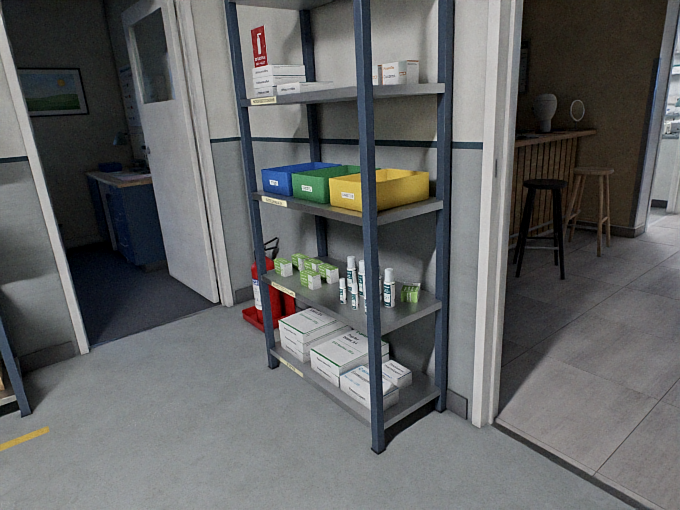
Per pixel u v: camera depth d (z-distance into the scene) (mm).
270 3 1861
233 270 3078
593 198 4230
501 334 1756
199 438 1849
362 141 1361
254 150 2772
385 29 1721
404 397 1837
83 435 1908
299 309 2777
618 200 4065
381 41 1752
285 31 2229
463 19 1455
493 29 1371
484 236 1574
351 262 1857
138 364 2438
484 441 1740
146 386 2232
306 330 2111
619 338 2411
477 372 1749
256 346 2553
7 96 2139
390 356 2144
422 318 1940
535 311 2772
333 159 2169
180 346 2604
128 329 2856
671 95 7135
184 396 2134
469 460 1652
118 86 4778
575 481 1536
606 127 4001
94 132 4731
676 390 1968
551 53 4220
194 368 2367
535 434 1761
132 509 1530
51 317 2452
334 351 2015
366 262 1486
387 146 1861
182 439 1849
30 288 2362
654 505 1429
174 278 3720
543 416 1857
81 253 4601
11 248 2275
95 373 2376
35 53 4290
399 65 1526
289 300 2834
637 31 3656
